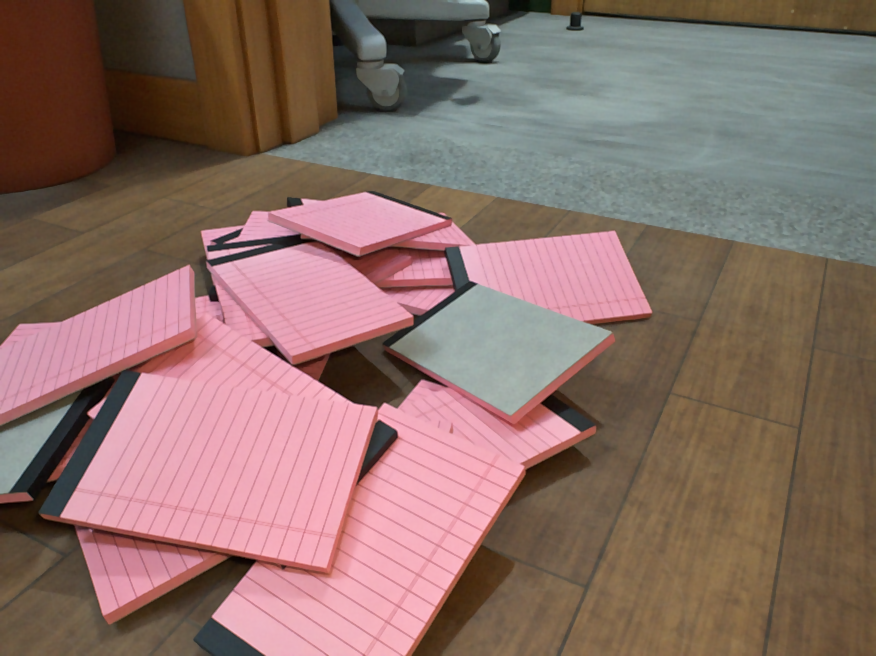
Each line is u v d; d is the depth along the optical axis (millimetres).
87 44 703
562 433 365
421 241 516
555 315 418
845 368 444
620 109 937
